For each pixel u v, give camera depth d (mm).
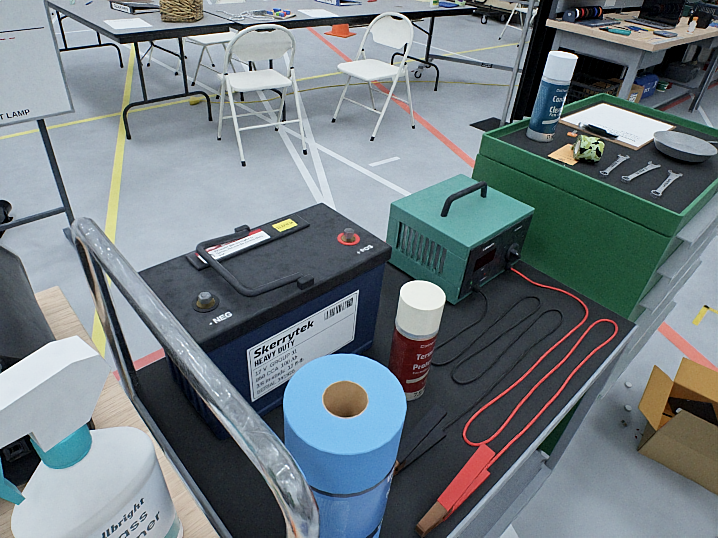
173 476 499
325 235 751
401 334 696
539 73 3883
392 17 3764
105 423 542
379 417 431
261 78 3054
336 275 676
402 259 1024
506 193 1129
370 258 714
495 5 8064
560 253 1081
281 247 717
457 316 945
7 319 450
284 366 702
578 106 1415
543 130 1141
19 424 260
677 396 1557
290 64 3030
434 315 665
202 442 686
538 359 867
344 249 724
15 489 285
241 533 589
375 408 439
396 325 704
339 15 3435
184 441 685
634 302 992
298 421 422
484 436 729
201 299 593
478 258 923
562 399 796
